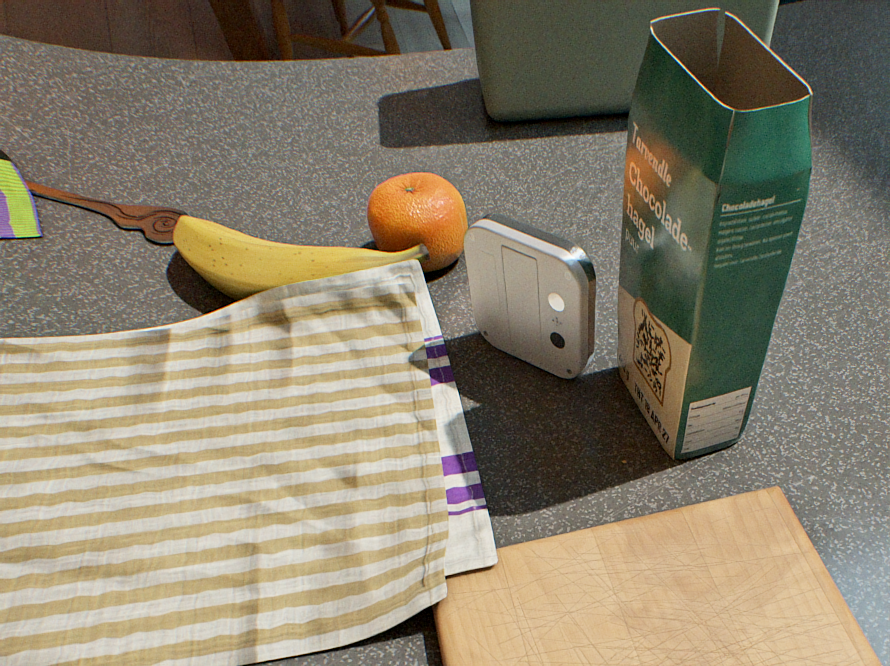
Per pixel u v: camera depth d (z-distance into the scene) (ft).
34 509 1.167
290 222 1.648
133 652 1.026
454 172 1.779
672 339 1.088
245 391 1.325
